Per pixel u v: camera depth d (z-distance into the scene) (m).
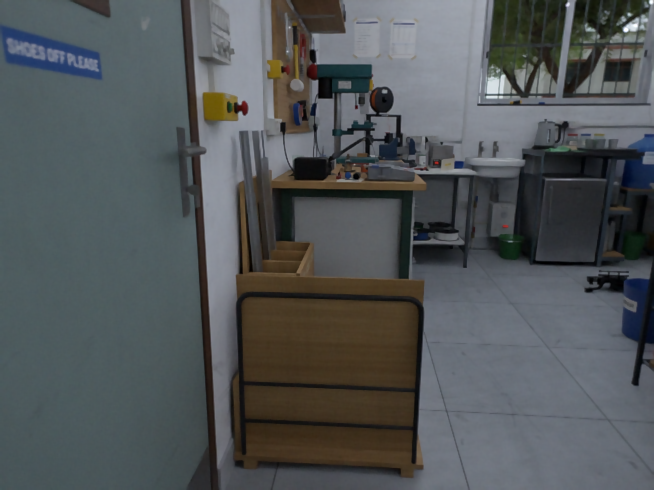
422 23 3.905
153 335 0.940
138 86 0.856
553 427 1.752
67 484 0.681
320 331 1.419
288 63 2.363
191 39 1.094
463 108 4.041
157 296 0.953
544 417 1.810
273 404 1.510
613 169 3.576
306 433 1.536
